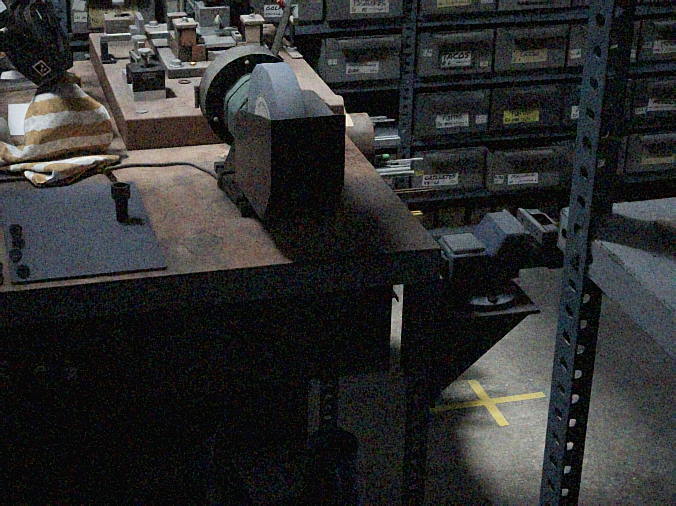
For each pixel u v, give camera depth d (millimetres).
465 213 4100
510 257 2148
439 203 4059
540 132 3952
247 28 2635
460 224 4067
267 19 3572
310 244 2056
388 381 3366
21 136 2461
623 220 1112
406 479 2226
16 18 2194
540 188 4031
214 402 2750
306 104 2038
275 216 1986
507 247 2127
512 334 3606
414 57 3741
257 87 2005
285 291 2014
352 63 3682
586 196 1077
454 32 3728
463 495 2928
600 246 1068
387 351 2302
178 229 2097
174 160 2368
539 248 2172
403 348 2276
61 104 2264
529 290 3850
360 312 2255
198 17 2678
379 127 3892
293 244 2055
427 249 2051
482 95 3807
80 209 2147
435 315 2134
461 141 3893
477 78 3823
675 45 3946
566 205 4124
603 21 1048
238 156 2098
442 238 2168
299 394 2770
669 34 3926
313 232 2098
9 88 2692
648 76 4096
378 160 2818
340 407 3248
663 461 3066
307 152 1911
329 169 1932
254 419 2798
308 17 3601
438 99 3772
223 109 2243
